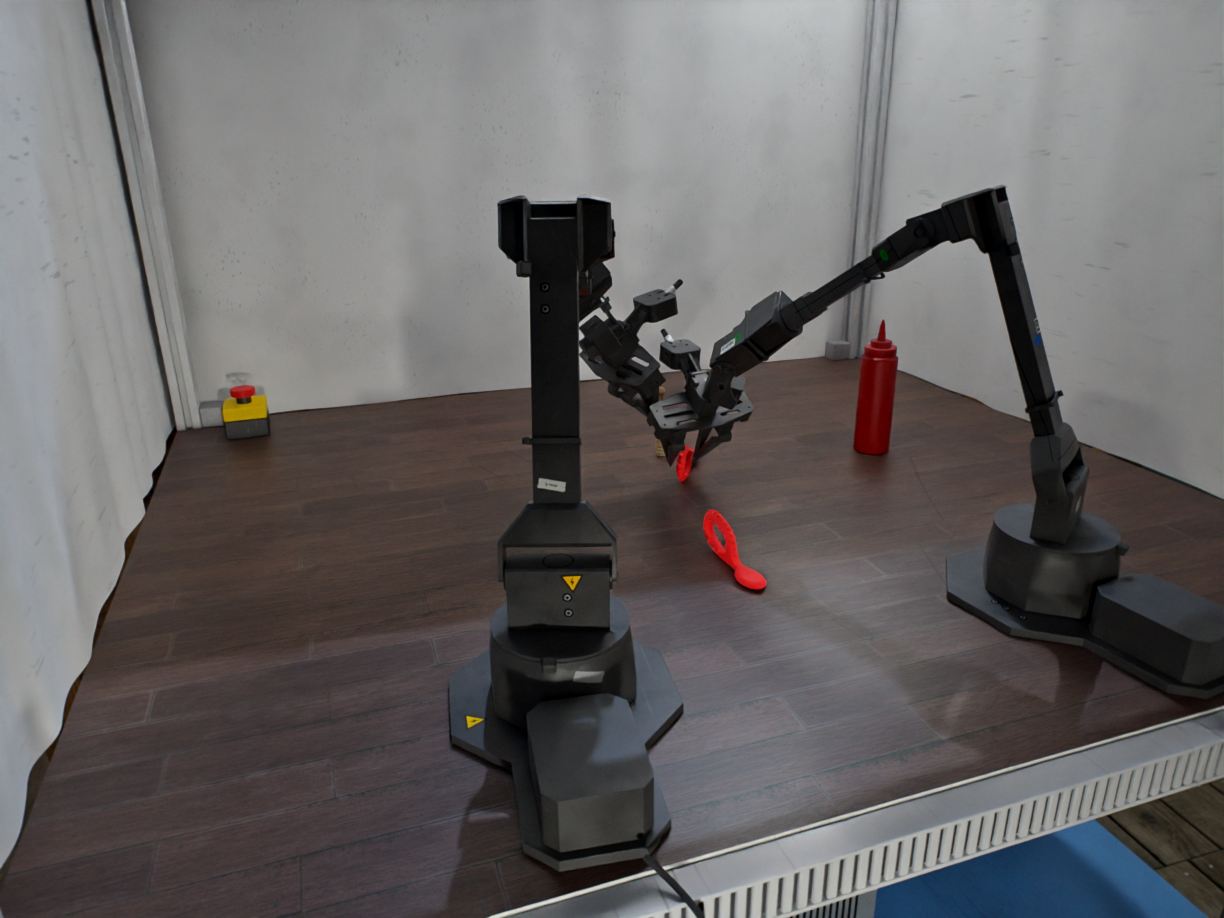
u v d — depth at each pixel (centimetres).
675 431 118.3
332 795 69.0
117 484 111.6
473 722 75.7
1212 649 78.3
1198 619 81.5
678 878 61.4
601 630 75.8
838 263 189.8
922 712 77.8
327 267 156.5
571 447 74.0
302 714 78.6
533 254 72.8
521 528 74.1
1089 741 73.9
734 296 184.4
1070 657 85.5
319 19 143.4
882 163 181.2
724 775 70.6
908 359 181.9
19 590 72.0
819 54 173.3
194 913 58.8
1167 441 128.1
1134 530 111.6
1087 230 136.1
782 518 116.3
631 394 115.6
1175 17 118.6
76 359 98.1
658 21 161.5
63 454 90.3
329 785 70.1
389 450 142.6
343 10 144.1
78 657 84.8
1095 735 74.6
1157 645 81.5
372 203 155.4
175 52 138.5
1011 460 135.1
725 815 66.5
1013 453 137.9
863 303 190.5
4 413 74.9
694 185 173.8
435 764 72.2
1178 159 120.9
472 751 73.3
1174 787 74.6
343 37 145.4
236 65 142.1
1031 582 90.7
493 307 168.8
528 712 69.8
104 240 122.8
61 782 70.8
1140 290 128.9
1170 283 124.5
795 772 70.8
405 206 157.7
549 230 72.6
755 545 109.0
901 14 170.3
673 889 60.0
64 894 60.4
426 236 160.7
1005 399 156.4
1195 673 79.3
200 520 117.9
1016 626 89.1
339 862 62.7
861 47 175.4
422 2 147.9
